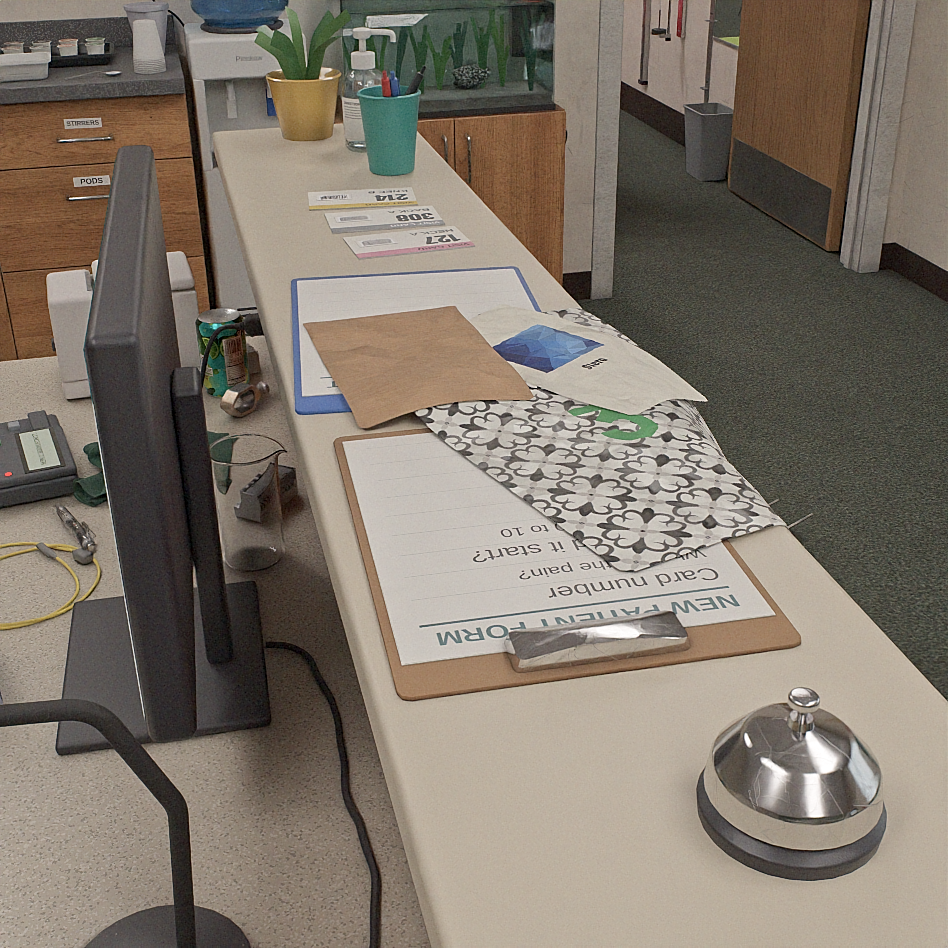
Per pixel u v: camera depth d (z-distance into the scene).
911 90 4.264
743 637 0.705
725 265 4.616
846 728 0.568
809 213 4.807
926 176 4.280
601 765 0.618
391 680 0.680
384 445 0.921
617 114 4.041
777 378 3.702
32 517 1.503
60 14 3.539
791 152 4.889
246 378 1.806
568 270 4.257
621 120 6.766
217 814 1.054
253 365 1.866
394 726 0.646
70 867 1.003
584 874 0.555
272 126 3.589
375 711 0.665
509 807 0.592
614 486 0.858
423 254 1.329
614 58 3.957
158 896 0.975
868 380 3.681
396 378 0.994
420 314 1.155
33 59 3.233
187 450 1.110
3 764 1.112
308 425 0.963
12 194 3.217
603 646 0.680
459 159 3.607
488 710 0.656
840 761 0.549
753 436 3.364
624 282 4.465
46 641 1.277
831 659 0.692
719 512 0.825
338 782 1.086
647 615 0.705
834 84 4.519
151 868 1.001
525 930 0.527
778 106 4.946
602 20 3.895
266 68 3.404
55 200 3.249
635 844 0.570
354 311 1.168
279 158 1.704
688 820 0.583
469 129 3.575
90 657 1.232
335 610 1.320
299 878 0.989
